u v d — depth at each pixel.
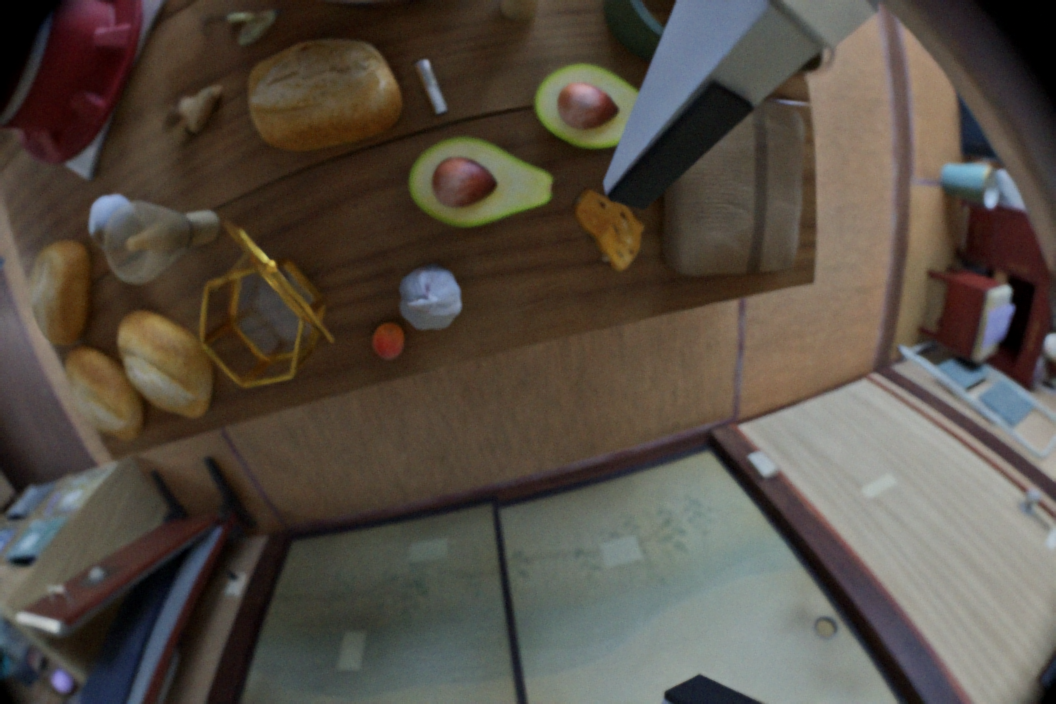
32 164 0.165
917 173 0.981
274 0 0.181
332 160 0.258
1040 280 0.733
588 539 1.136
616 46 0.243
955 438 0.931
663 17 0.231
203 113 0.203
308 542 1.264
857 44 0.745
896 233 1.094
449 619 0.934
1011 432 0.786
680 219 0.286
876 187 1.001
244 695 0.724
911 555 0.694
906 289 1.224
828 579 0.763
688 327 1.156
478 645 0.855
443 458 1.243
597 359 1.162
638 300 0.348
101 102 0.160
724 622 0.794
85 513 0.770
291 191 0.261
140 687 0.525
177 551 0.851
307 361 0.328
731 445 1.263
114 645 0.600
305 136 0.217
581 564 1.061
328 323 0.316
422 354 0.342
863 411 1.227
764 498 1.054
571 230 0.312
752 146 0.257
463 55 0.235
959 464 0.842
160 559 0.768
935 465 0.887
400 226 0.290
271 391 0.334
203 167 0.233
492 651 0.835
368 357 0.336
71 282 0.214
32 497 0.865
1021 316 1.020
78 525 0.726
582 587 0.992
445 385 1.128
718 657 0.721
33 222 0.192
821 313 1.209
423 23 0.217
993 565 0.530
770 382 1.311
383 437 1.176
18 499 0.894
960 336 1.089
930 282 1.230
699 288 0.351
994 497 0.677
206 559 0.949
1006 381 0.970
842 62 0.783
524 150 0.277
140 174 0.217
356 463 1.205
